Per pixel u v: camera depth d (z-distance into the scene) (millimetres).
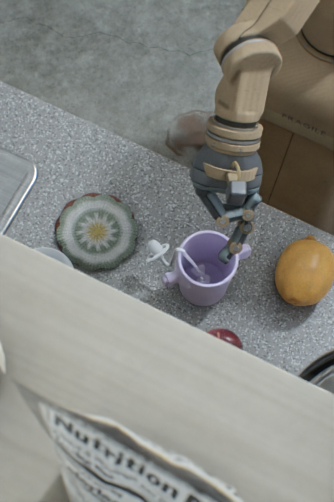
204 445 590
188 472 412
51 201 1415
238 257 1307
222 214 1157
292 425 595
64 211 1402
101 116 2450
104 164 1435
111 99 2464
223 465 587
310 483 585
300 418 597
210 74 2493
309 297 1325
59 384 599
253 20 1075
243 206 1164
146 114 2455
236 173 1118
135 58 2500
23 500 578
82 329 609
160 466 376
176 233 1406
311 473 587
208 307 1375
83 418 413
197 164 1133
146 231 1406
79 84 2474
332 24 1392
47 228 1403
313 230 1414
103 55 2501
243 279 1389
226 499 407
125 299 616
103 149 1442
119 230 1396
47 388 598
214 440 591
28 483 581
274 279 1390
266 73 1085
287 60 1459
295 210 1812
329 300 1383
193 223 1412
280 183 1767
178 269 1293
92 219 1398
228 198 1075
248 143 1110
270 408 598
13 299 614
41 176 1426
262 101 1100
